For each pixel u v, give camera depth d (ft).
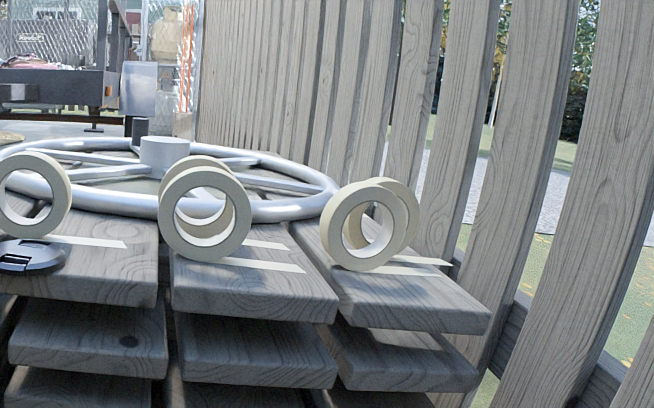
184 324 1.494
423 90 1.868
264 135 4.926
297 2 3.748
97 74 4.934
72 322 1.489
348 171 2.825
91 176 2.314
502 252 1.337
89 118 8.636
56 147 3.152
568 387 0.980
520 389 1.178
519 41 1.211
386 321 1.192
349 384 1.279
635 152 0.792
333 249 1.364
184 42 11.129
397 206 1.299
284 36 4.182
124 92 7.577
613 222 0.870
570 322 1.005
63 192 1.482
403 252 1.577
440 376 1.226
